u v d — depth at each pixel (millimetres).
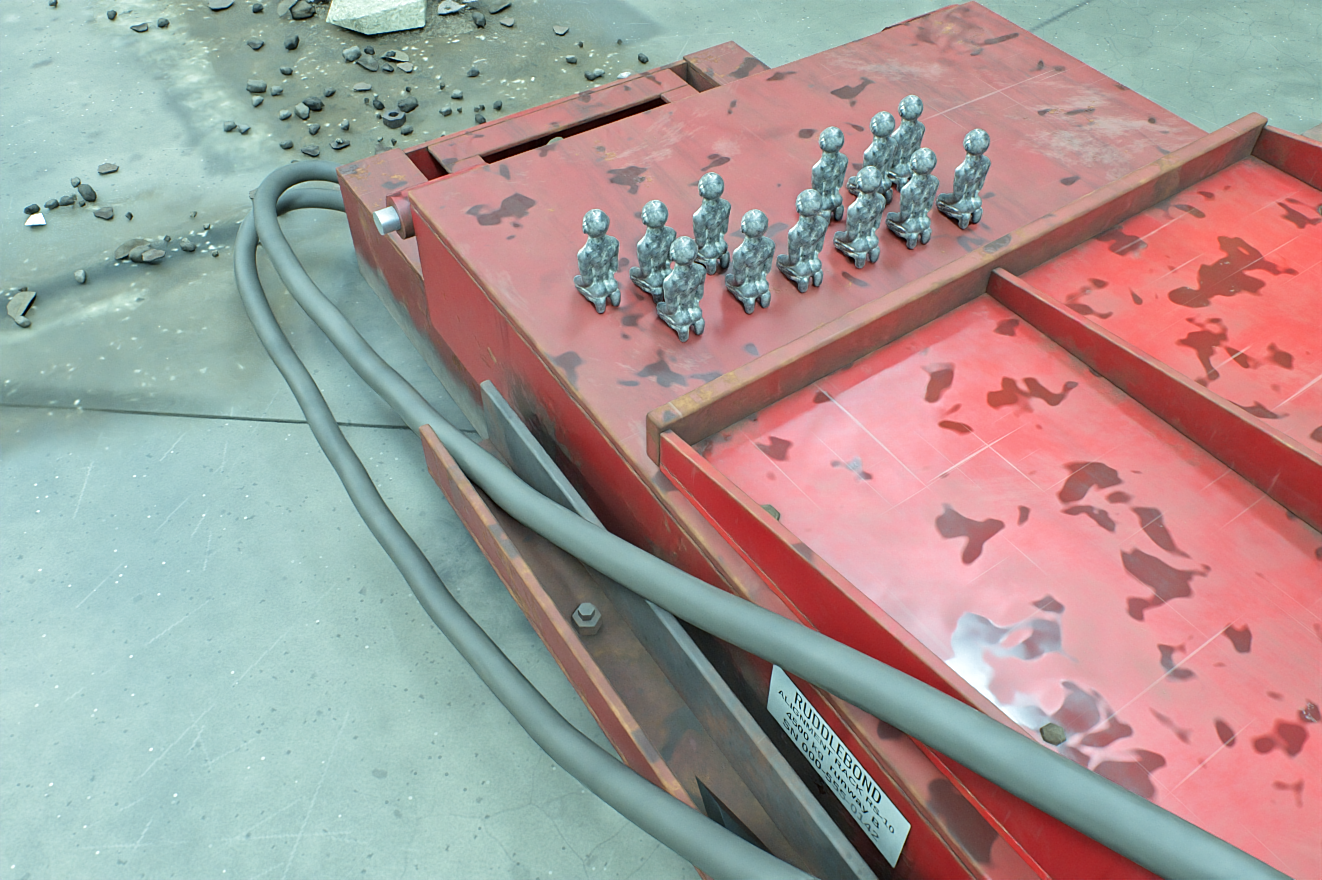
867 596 491
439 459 637
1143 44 1365
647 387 587
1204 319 617
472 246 667
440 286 725
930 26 854
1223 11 1424
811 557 460
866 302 634
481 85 1291
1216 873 329
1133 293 631
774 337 614
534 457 621
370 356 749
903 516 521
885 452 548
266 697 754
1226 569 502
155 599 807
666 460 535
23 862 677
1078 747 442
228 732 736
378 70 1312
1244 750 442
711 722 543
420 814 699
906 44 835
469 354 731
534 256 661
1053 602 489
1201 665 468
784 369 559
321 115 1246
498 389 706
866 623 440
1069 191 708
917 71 808
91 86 1285
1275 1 1444
